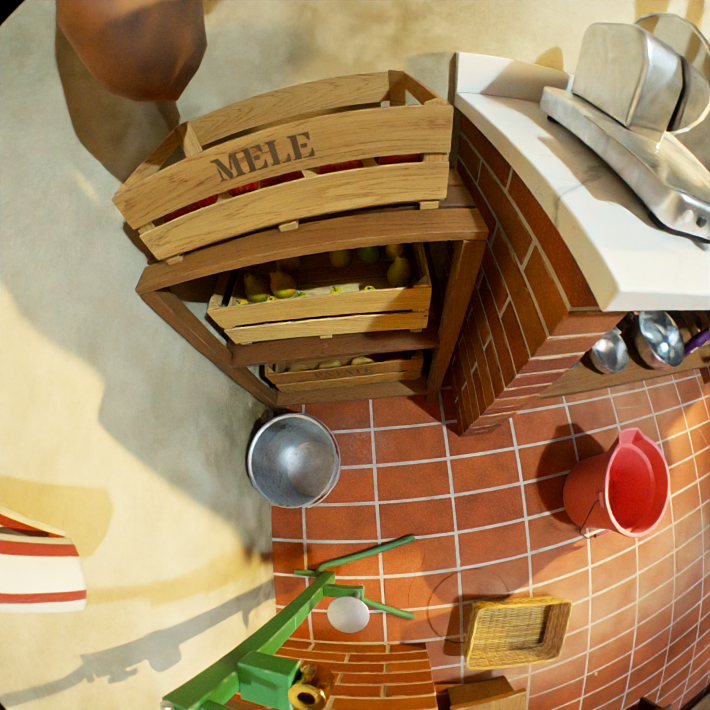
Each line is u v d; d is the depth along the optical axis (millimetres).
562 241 304
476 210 409
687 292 192
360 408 1113
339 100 441
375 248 747
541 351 423
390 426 1074
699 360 717
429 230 393
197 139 448
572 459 932
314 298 579
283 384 970
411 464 1006
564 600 617
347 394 1025
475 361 774
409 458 1016
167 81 186
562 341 396
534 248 381
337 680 506
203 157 278
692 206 170
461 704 463
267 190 348
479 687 565
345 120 274
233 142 272
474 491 940
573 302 307
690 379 966
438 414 1074
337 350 713
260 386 911
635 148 202
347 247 411
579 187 267
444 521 907
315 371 890
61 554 130
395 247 734
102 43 80
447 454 1009
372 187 369
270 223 401
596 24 158
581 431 972
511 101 431
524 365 472
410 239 402
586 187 268
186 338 586
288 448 1019
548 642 605
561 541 808
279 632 374
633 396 993
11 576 65
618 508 766
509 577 785
